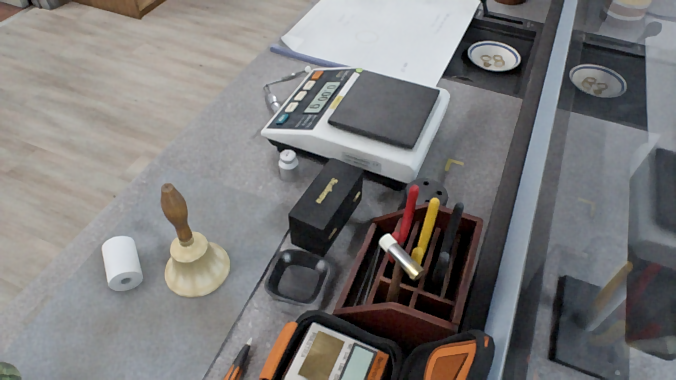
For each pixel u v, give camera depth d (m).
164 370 0.510
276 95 0.841
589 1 1.097
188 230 0.528
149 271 0.591
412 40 0.959
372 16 1.021
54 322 0.544
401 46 0.943
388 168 0.654
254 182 0.700
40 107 2.354
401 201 0.680
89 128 2.256
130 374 0.506
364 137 0.667
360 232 0.642
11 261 1.756
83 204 1.943
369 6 1.050
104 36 2.803
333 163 0.639
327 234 0.587
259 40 2.802
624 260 0.619
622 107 0.847
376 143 0.659
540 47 0.915
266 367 0.467
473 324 0.529
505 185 0.671
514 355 0.506
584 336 0.537
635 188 0.477
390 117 0.676
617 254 0.625
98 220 0.648
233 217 0.651
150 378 0.504
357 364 0.465
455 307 0.463
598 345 0.530
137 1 2.959
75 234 1.842
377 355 0.472
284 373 0.464
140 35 2.817
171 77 2.541
